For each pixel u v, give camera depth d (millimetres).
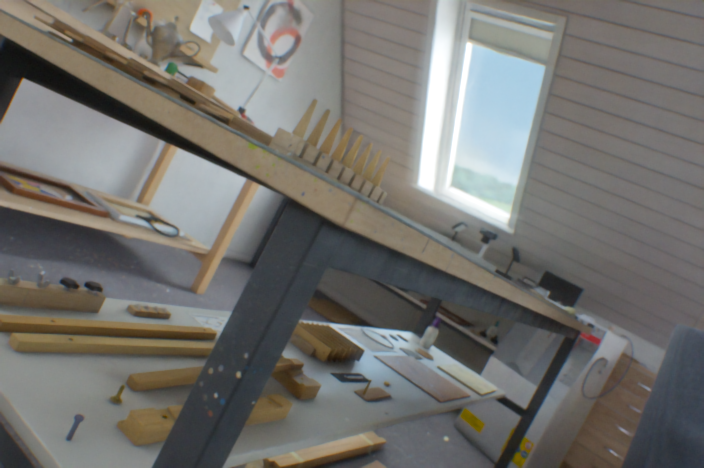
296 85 3921
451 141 4202
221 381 446
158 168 3203
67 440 607
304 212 442
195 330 1073
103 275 2456
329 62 4087
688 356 1557
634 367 3011
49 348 758
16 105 2553
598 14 2856
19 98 2550
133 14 2301
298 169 429
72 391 700
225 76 3405
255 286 450
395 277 603
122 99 541
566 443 2772
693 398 1493
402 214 4914
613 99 3012
